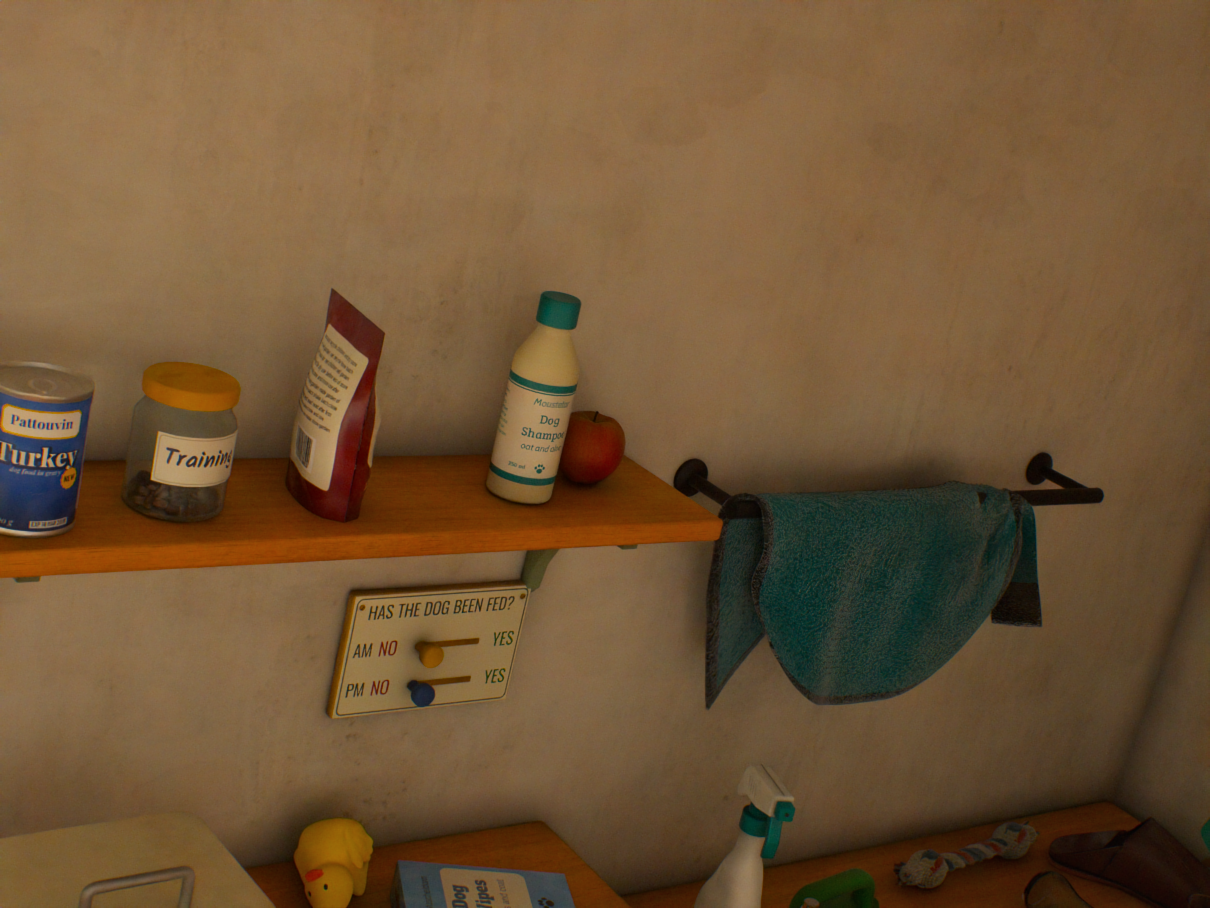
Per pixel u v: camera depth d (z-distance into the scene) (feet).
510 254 5.517
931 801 7.826
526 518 5.289
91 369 4.885
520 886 5.796
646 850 6.894
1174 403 7.744
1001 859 7.807
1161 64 6.882
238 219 4.965
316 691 5.721
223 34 4.744
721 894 6.180
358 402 4.850
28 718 5.174
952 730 7.719
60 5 4.479
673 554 6.387
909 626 6.653
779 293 6.207
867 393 6.641
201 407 4.619
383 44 5.015
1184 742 8.354
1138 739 8.551
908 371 6.722
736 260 6.041
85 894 4.352
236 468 5.151
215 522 4.762
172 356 5.006
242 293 5.055
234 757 5.636
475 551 5.137
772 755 7.106
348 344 4.932
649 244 5.807
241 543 4.688
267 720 5.655
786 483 6.577
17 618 5.037
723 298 6.072
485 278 5.498
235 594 5.414
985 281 6.777
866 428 6.709
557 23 5.306
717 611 6.294
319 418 4.917
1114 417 7.542
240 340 5.106
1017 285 6.888
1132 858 7.739
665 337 5.991
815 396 6.494
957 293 6.715
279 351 5.190
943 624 6.711
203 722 5.521
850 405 6.614
